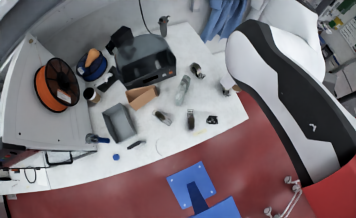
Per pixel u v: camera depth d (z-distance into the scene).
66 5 0.319
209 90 0.645
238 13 0.746
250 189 1.251
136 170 1.368
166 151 0.569
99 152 0.570
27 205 1.052
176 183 1.309
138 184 1.321
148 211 1.224
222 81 0.327
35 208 1.070
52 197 1.199
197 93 0.642
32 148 0.213
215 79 0.662
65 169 0.539
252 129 1.461
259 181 1.270
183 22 0.804
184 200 1.249
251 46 0.112
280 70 0.082
